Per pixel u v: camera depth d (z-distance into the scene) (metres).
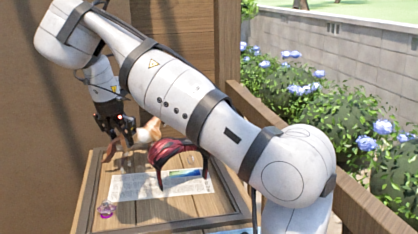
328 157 0.501
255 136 0.490
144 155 1.264
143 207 0.967
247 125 0.497
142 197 1.011
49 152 1.383
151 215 0.932
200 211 0.941
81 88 1.333
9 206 1.420
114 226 0.896
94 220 0.922
